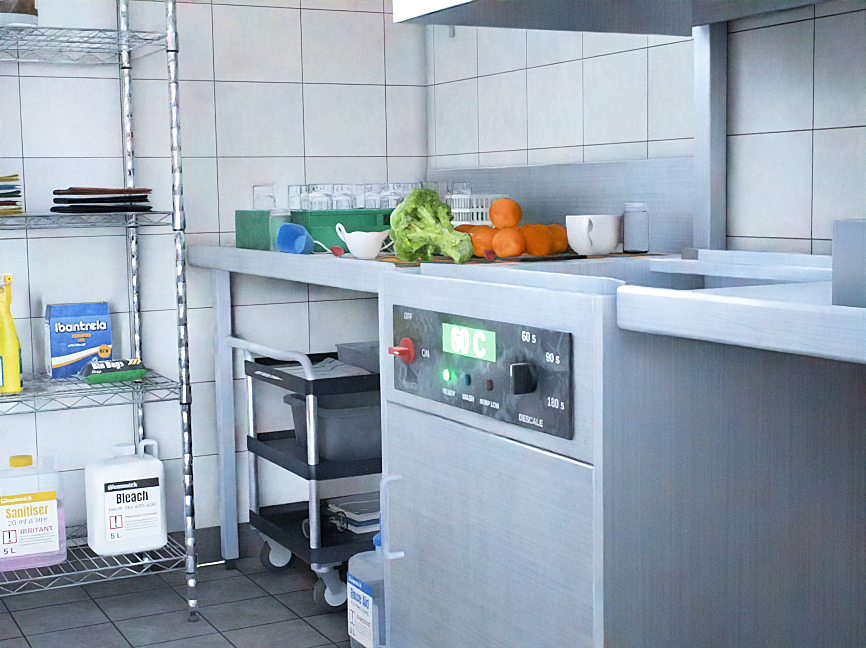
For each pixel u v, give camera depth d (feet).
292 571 11.355
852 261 4.792
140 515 10.106
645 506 5.813
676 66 8.918
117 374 10.029
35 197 10.684
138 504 10.091
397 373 7.441
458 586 6.972
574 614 5.961
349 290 12.044
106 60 10.817
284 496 11.913
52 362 10.347
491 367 6.467
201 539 11.572
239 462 11.686
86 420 11.025
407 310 7.275
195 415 11.462
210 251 10.667
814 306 4.573
